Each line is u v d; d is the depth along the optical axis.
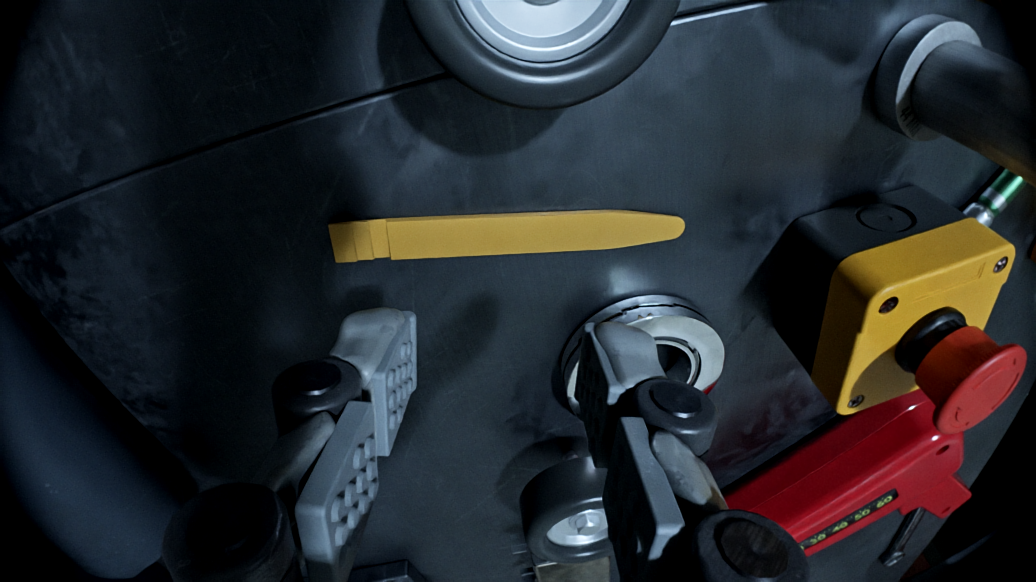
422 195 0.161
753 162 0.170
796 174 0.175
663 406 0.069
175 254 0.160
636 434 0.066
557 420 0.236
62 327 0.169
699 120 0.159
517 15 0.101
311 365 0.072
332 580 0.055
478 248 0.171
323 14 0.127
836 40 0.148
